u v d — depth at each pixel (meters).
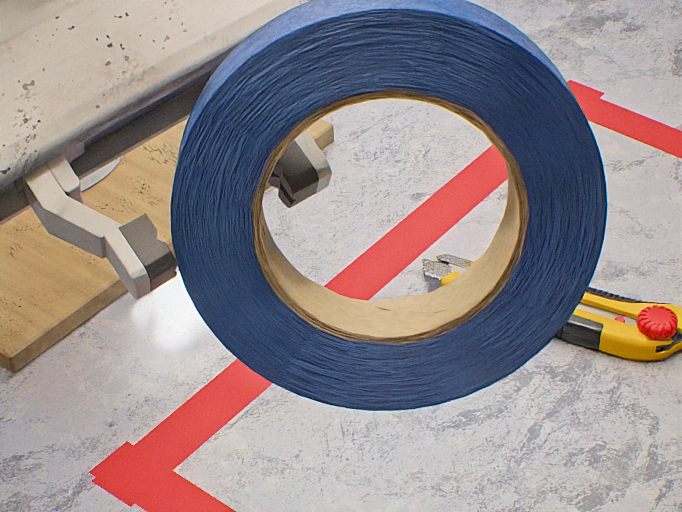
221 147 0.420
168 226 0.979
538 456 0.833
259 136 0.419
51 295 0.932
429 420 0.858
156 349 0.915
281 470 0.835
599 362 0.887
